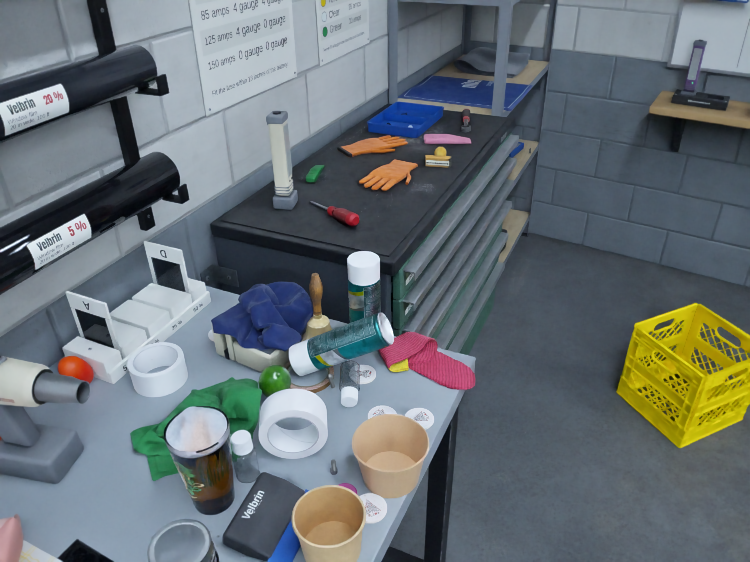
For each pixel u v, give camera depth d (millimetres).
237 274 1572
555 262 3216
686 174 2889
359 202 1588
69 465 954
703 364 2336
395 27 2238
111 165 1219
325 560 780
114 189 1099
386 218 1507
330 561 781
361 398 1088
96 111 1156
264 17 1559
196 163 1454
